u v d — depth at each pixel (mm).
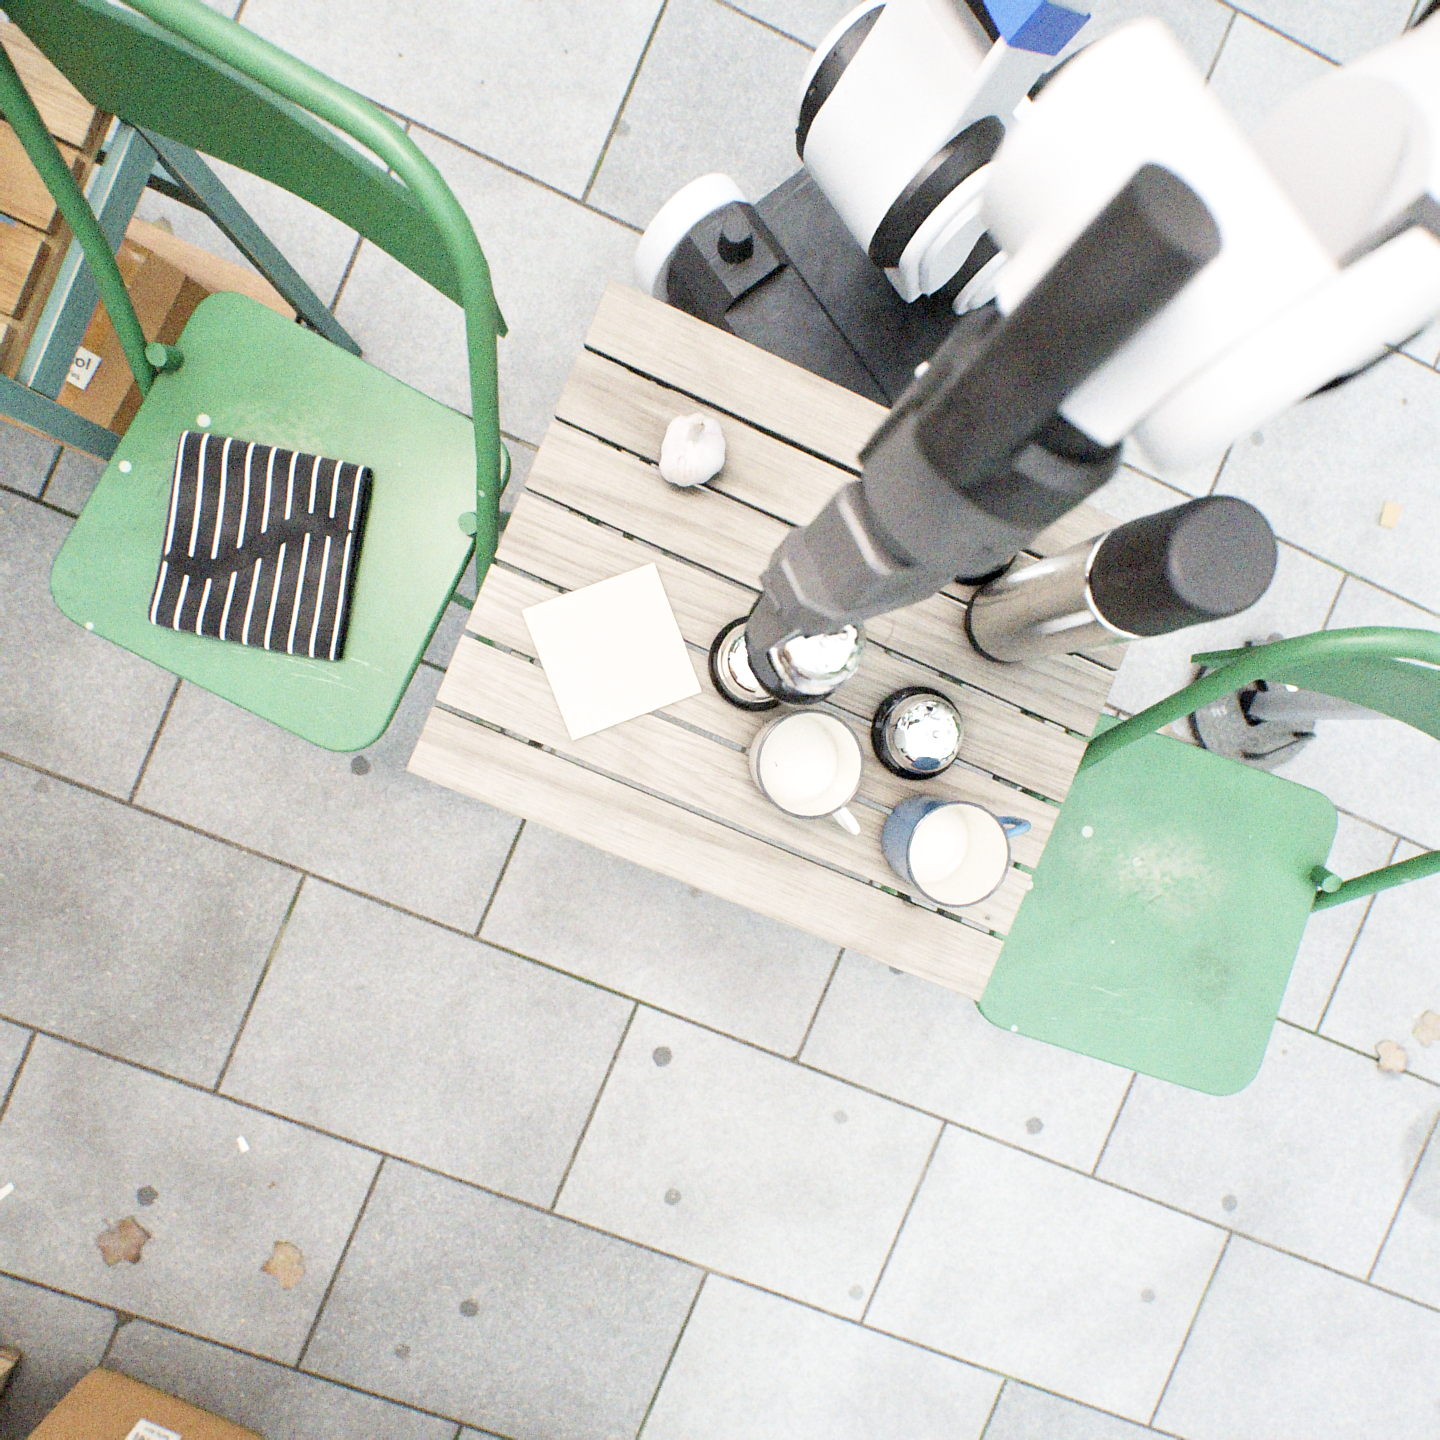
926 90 583
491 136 1179
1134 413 238
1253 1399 1365
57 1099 1187
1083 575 463
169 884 1187
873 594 369
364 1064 1221
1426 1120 1369
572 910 1236
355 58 1159
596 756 634
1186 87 212
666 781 640
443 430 754
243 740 1187
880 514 325
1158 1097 1328
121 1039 1191
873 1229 1298
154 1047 1195
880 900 658
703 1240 1275
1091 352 212
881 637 649
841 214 690
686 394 635
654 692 634
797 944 1268
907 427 300
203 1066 1202
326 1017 1213
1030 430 244
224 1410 1226
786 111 1212
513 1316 1256
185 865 1187
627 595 629
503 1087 1240
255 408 739
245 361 737
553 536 625
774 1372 1294
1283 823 839
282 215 1160
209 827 1188
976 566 329
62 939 1178
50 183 574
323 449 746
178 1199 1207
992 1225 1314
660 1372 1278
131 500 734
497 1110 1240
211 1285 1216
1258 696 1266
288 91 425
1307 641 523
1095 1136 1322
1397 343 249
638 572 629
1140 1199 1333
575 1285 1262
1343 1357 1375
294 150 510
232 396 737
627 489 628
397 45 1163
